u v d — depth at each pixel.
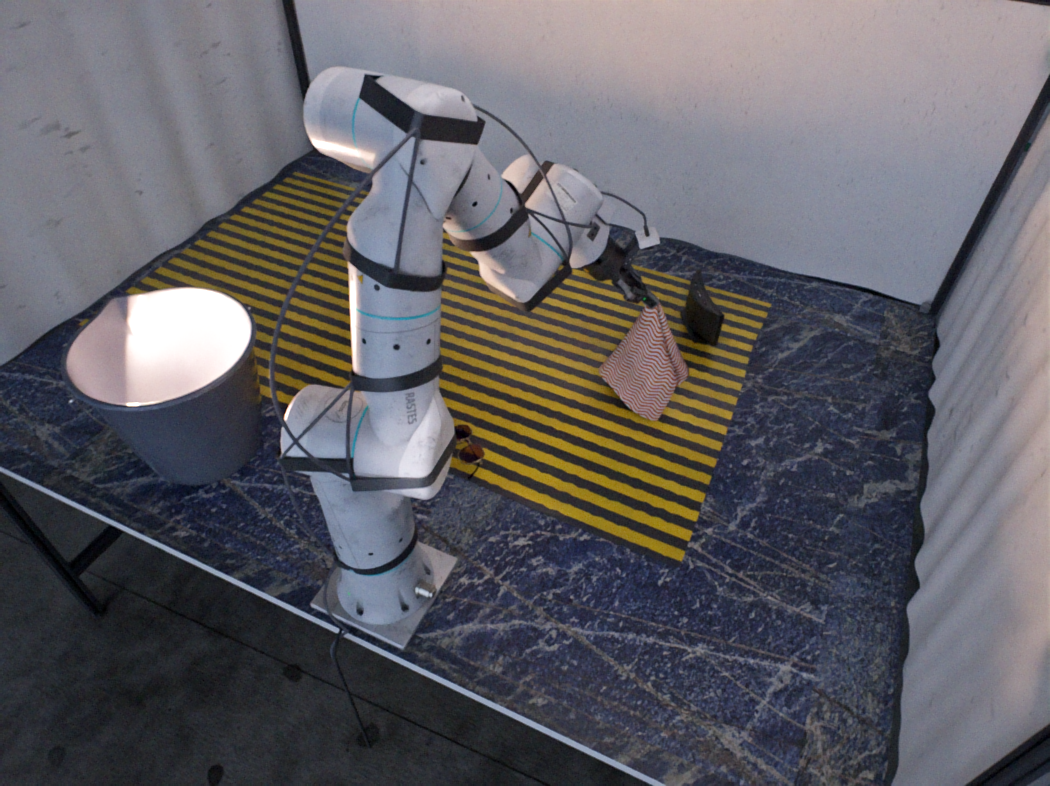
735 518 1.343
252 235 1.948
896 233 1.724
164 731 1.808
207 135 1.886
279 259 1.875
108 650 1.949
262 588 1.222
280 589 1.222
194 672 1.913
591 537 1.307
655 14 1.625
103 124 1.628
